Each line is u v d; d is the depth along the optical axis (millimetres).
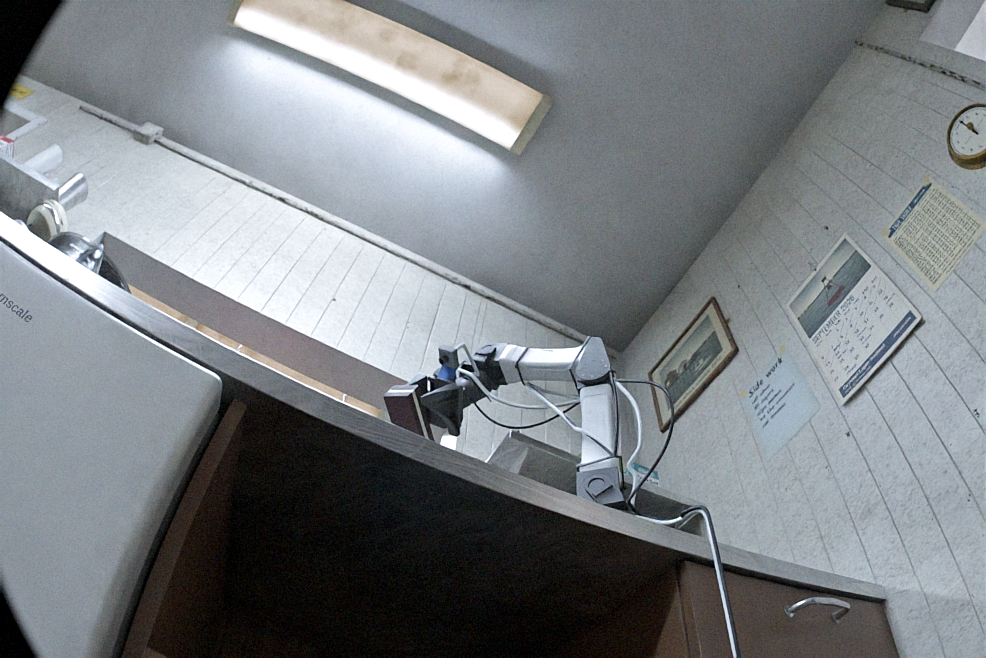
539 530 625
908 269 1119
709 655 560
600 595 721
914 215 1144
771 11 1547
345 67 1569
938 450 876
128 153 1507
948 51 1122
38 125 1233
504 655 851
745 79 1707
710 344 1790
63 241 680
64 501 269
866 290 1218
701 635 579
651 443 1878
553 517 610
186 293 1374
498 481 592
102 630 231
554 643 819
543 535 631
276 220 1762
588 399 972
